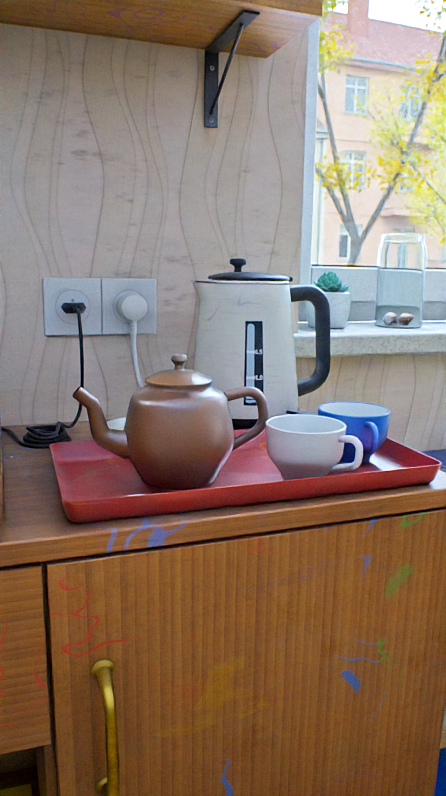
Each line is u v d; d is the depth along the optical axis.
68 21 0.809
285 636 0.628
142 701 0.585
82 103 0.871
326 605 0.638
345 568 0.638
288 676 0.639
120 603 0.559
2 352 0.896
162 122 0.913
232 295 0.812
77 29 0.837
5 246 0.871
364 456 0.730
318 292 0.895
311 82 1.165
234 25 0.811
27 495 0.622
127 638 0.568
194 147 0.936
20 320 0.896
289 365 0.848
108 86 0.879
